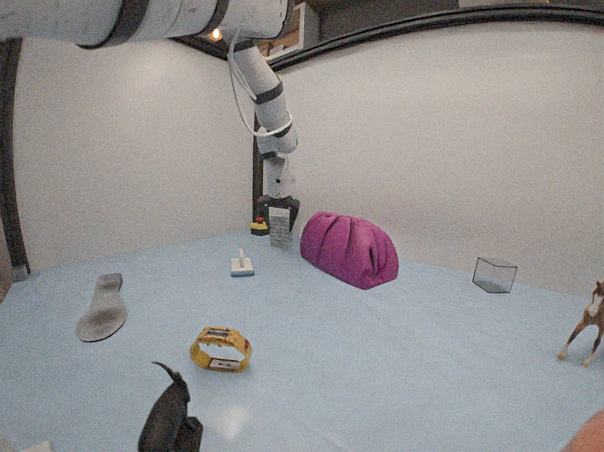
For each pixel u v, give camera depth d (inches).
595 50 9.65
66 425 5.13
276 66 34.76
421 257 27.58
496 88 18.17
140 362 9.50
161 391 8.09
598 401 5.01
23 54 11.46
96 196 22.41
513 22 14.50
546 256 17.96
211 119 33.26
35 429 4.35
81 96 18.15
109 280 17.67
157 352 10.45
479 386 8.34
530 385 7.55
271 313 15.51
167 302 15.71
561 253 16.81
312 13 49.03
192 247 30.81
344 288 19.97
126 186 25.27
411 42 22.51
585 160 13.75
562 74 13.09
